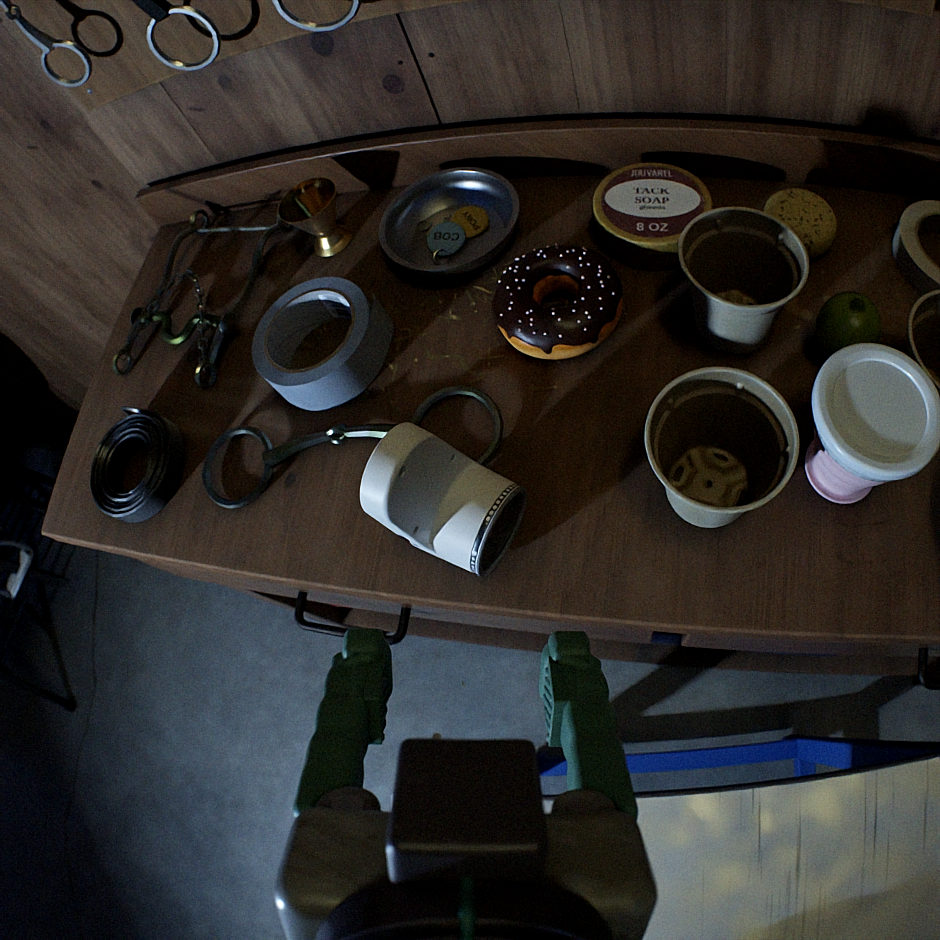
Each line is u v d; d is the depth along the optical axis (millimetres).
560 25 433
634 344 485
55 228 771
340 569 479
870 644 440
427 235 575
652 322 488
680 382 374
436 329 537
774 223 400
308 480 515
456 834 110
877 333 383
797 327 455
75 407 1512
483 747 136
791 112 458
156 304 608
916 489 386
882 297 444
